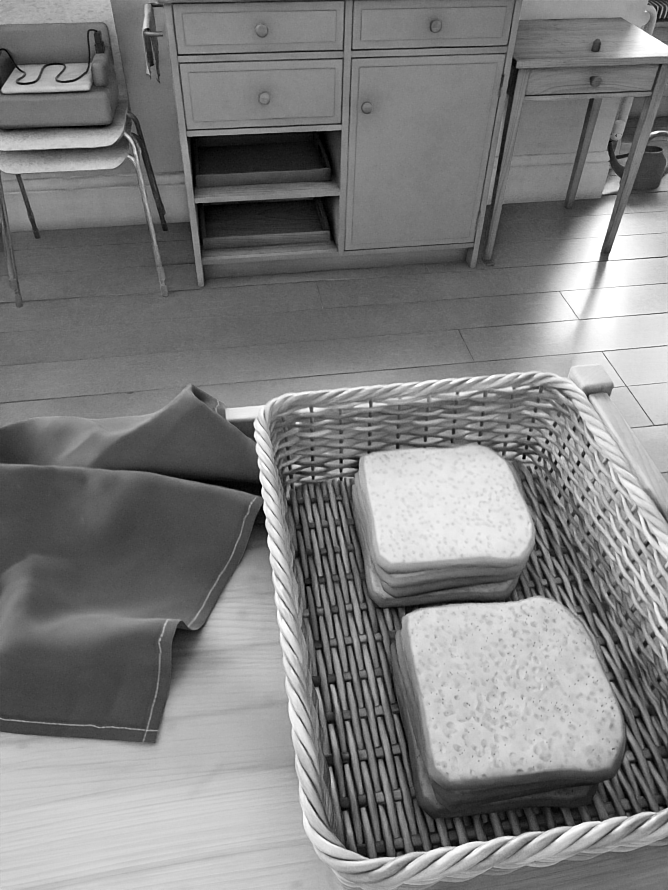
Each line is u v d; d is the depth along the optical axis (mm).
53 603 503
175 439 572
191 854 404
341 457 588
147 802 423
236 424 633
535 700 407
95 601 518
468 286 2443
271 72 1985
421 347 2191
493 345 2205
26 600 489
